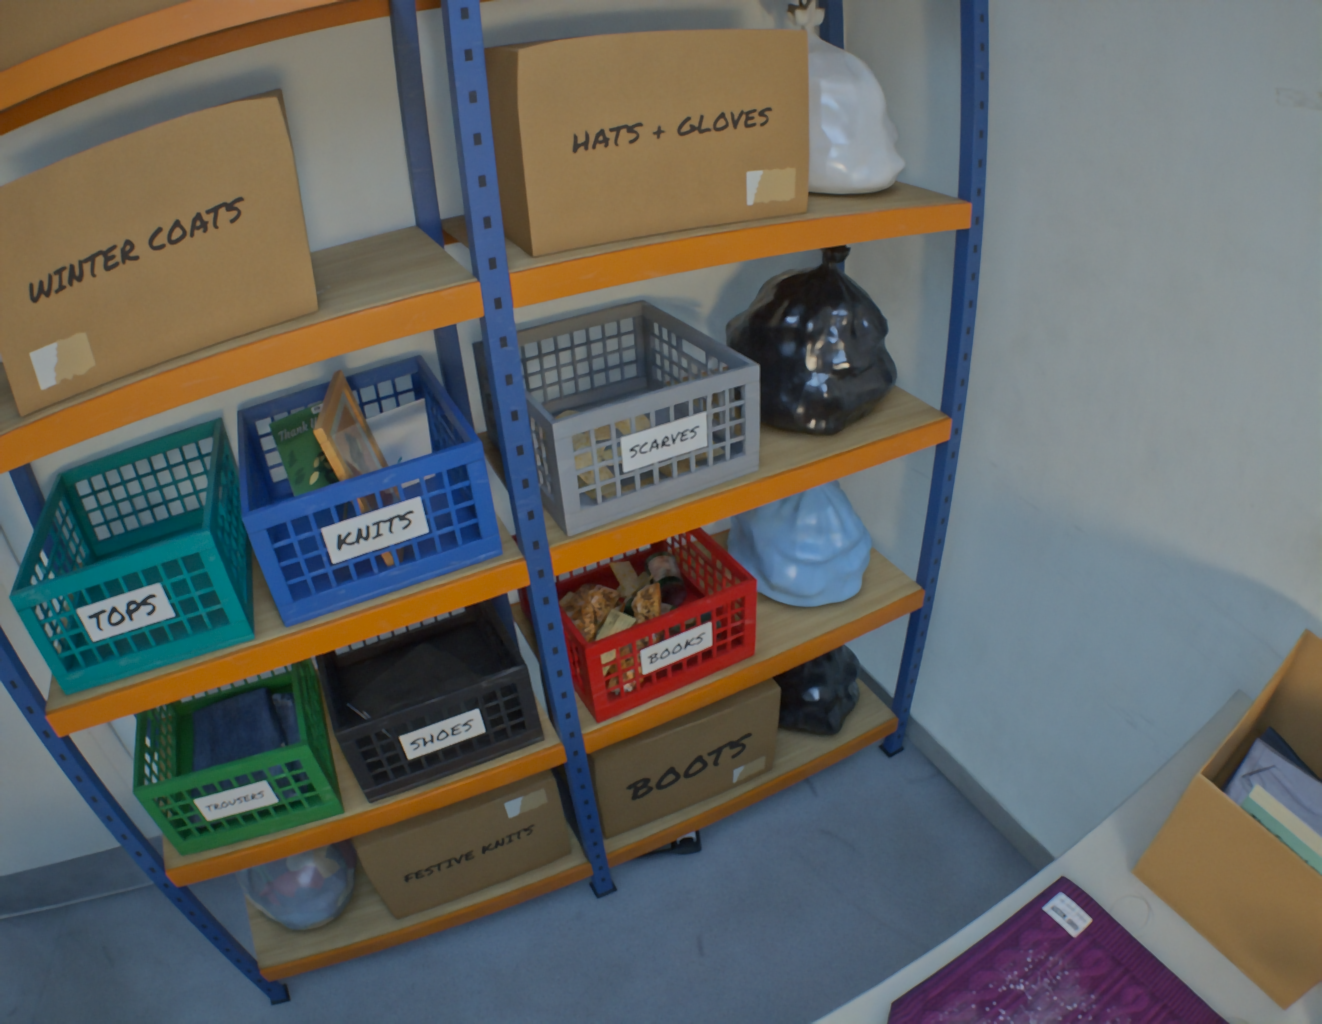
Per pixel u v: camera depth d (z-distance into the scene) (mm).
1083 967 740
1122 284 1141
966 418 1616
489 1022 1506
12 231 680
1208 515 1104
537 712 1437
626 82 972
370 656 1673
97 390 824
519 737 1447
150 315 829
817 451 1447
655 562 1789
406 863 1495
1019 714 1693
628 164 1034
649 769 1692
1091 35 987
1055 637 1531
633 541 1307
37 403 793
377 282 1030
